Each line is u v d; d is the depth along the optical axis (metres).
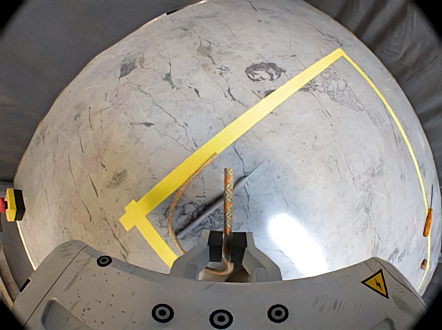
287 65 0.208
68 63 0.178
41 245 0.149
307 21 0.249
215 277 0.154
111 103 0.199
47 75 0.150
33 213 0.162
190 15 0.245
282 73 0.204
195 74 0.204
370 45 0.235
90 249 0.053
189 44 0.219
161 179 0.176
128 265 0.052
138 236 0.163
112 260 0.052
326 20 0.262
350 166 0.176
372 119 0.192
